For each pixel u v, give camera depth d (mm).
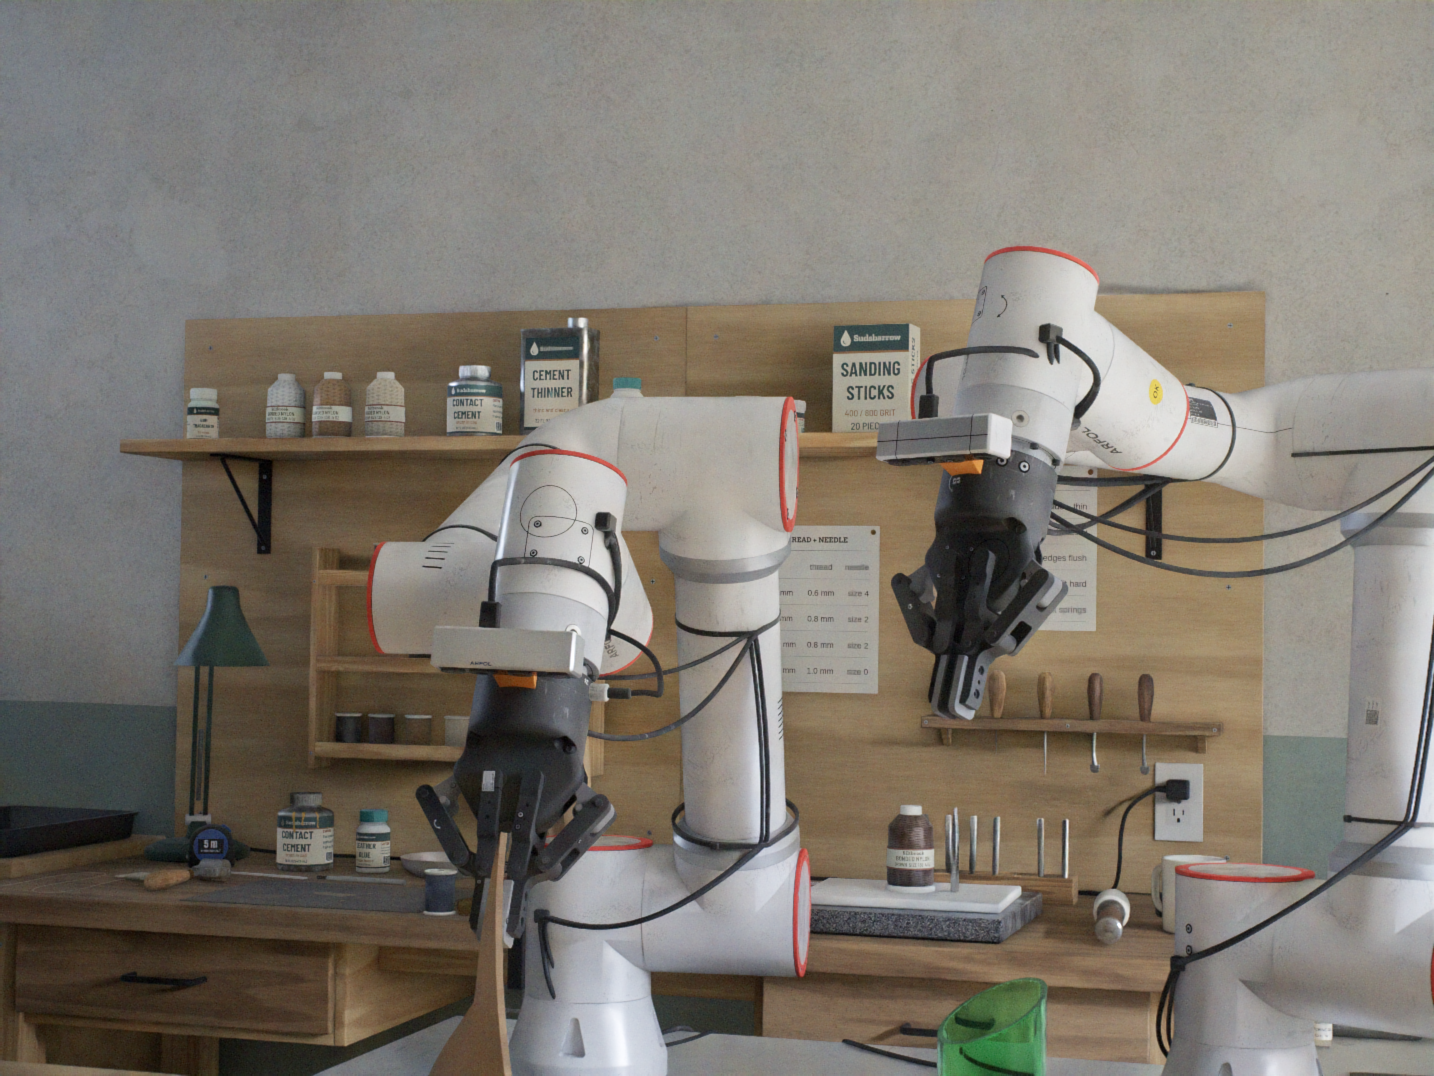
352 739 3729
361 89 3840
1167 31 3455
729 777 1999
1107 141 3475
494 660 1380
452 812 1425
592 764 3600
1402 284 3343
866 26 3591
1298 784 3361
